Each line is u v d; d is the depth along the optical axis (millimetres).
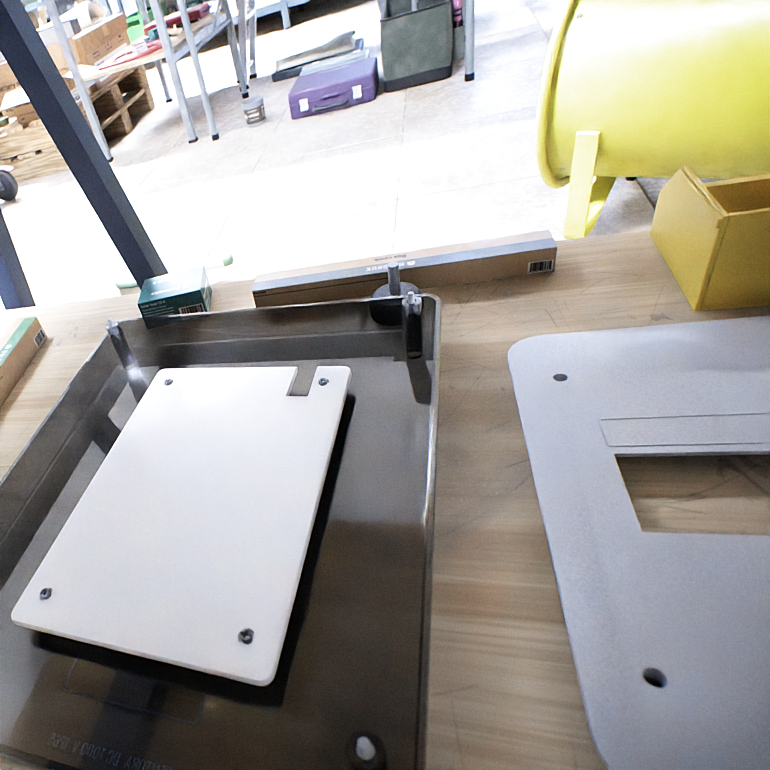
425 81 1919
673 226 367
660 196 387
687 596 217
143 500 333
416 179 1393
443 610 252
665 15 755
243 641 249
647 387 295
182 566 290
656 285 367
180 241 1536
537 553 259
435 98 1792
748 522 242
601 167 916
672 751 185
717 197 380
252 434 348
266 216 1493
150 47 2297
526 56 1836
